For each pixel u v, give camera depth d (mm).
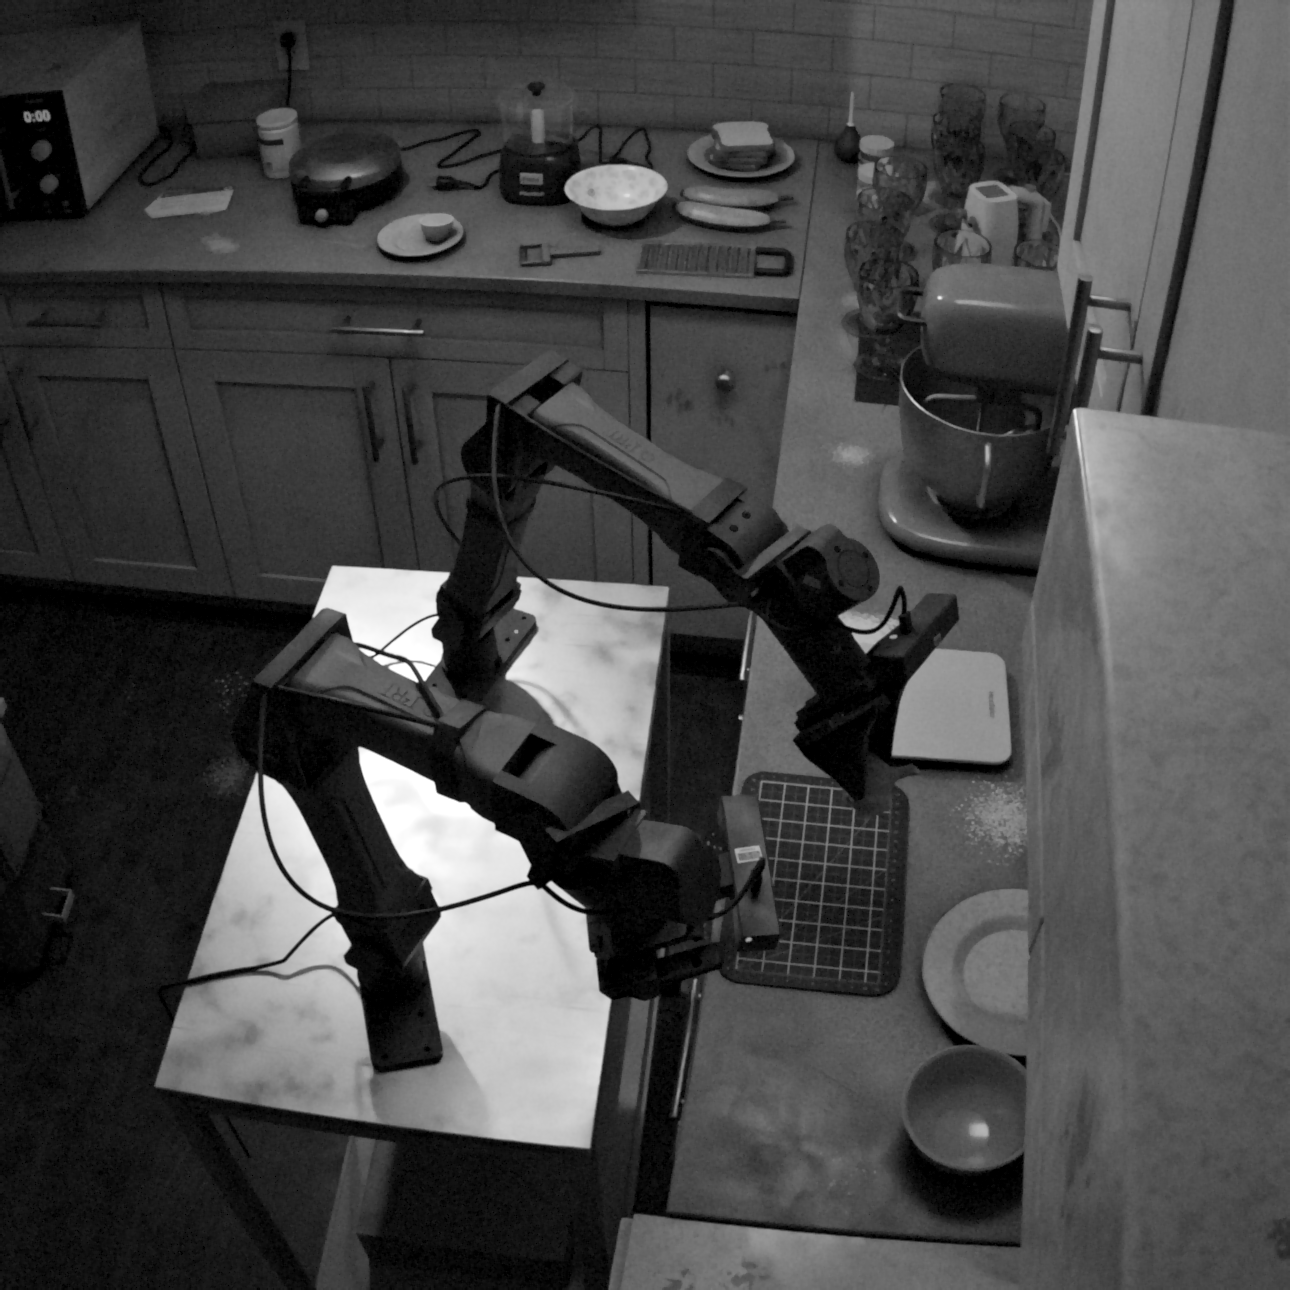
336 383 2560
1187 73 849
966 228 2223
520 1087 1316
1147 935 398
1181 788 436
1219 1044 370
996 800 1553
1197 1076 364
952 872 1486
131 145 2691
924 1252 1191
